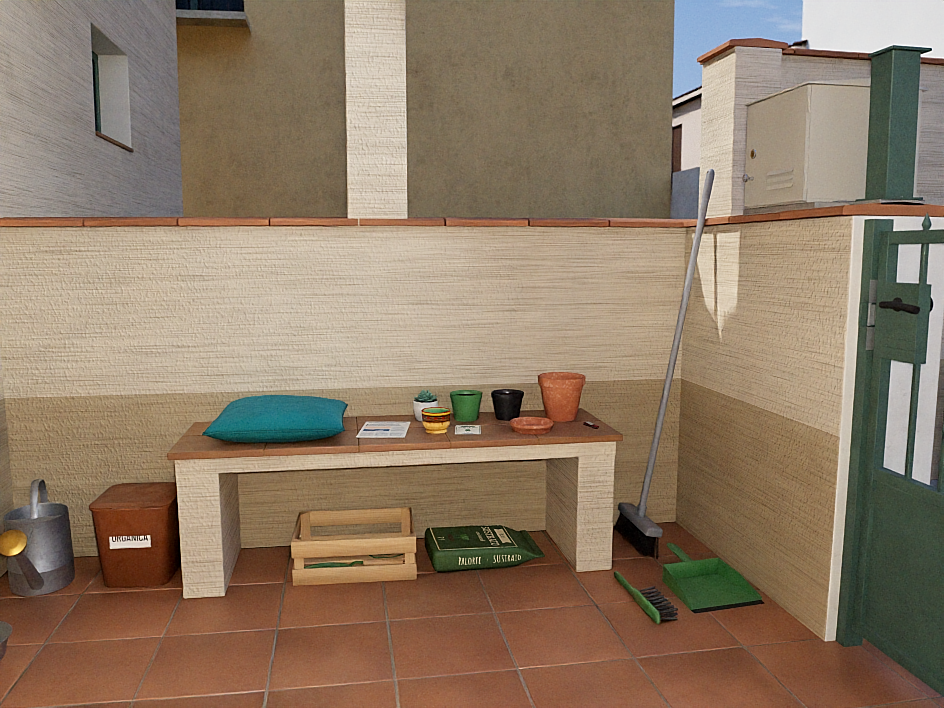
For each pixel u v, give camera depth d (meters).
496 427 2.427
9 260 2.359
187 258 2.446
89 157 3.285
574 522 2.400
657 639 1.971
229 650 1.917
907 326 1.692
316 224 2.474
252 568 2.426
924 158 3.131
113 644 1.939
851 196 1.965
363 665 1.850
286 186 6.871
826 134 1.932
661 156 7.400
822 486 1.948
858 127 1.944
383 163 2.508
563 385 2.467
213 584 2.212
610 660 1.874
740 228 2.329
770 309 2.175
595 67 7.185
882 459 1.819
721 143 2.990
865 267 1.809
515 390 2.595
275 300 2.508
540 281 2.644
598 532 2.387
